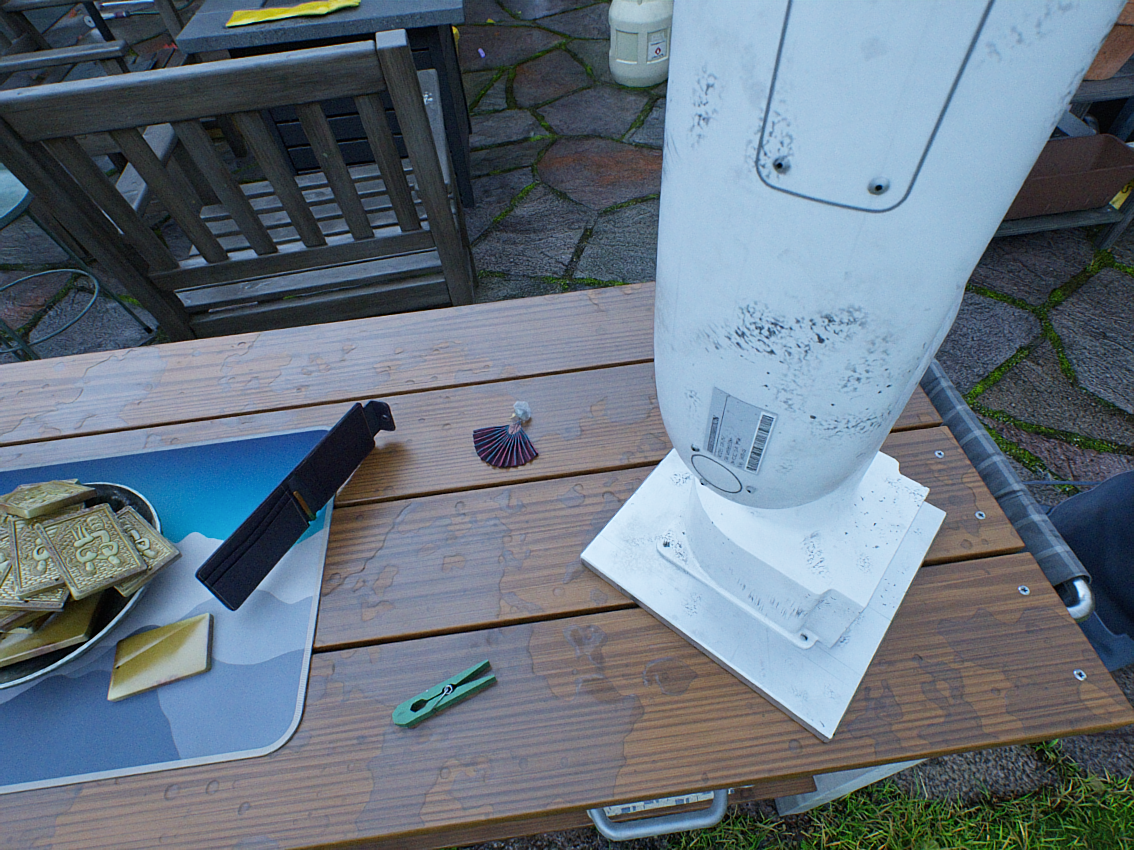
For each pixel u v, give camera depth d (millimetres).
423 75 1470
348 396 603
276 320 1324
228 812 384
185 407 608
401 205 1158
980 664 411
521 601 459
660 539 463
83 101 885
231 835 376
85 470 562
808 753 385
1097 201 1761
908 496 394
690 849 992
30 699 433
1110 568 1178
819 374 153
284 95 933
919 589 446
